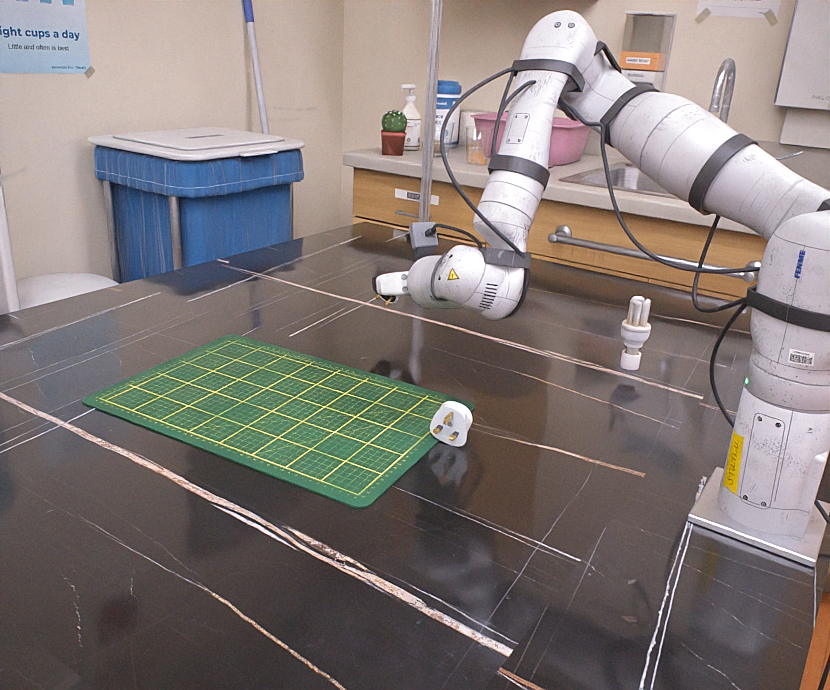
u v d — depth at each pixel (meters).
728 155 0.770
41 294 1.798
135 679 0.572
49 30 1.884
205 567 0.695
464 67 2.563
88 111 2.027
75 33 1.942
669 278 1.764
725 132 0.786
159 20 2.139
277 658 0.598
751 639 0.646
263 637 0.618
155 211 1.957
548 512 0.807
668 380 1.151
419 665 0.599
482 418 1.001
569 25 0.905
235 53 2.398
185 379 1.059
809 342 0.699
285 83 2.615
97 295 1.372
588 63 0.916
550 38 0.912
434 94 1.771
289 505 0.793
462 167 2.004
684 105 0.819
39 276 1.927
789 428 0.734
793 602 0.694
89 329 1.218
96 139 1.959
